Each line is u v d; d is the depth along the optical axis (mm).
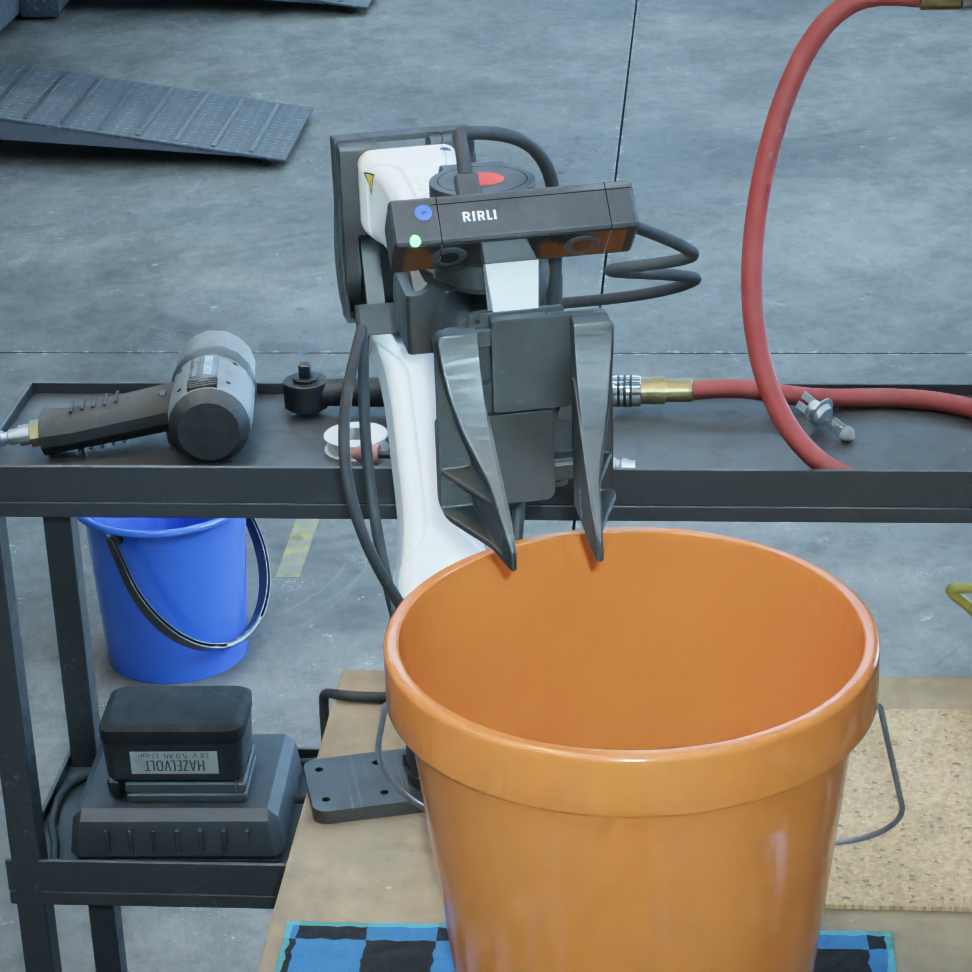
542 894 1243
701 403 2038
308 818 1656
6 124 6103
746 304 1818
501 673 1409
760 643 1396
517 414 1249
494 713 1412
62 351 4991
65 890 2050
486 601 1391
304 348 4963
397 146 6247
